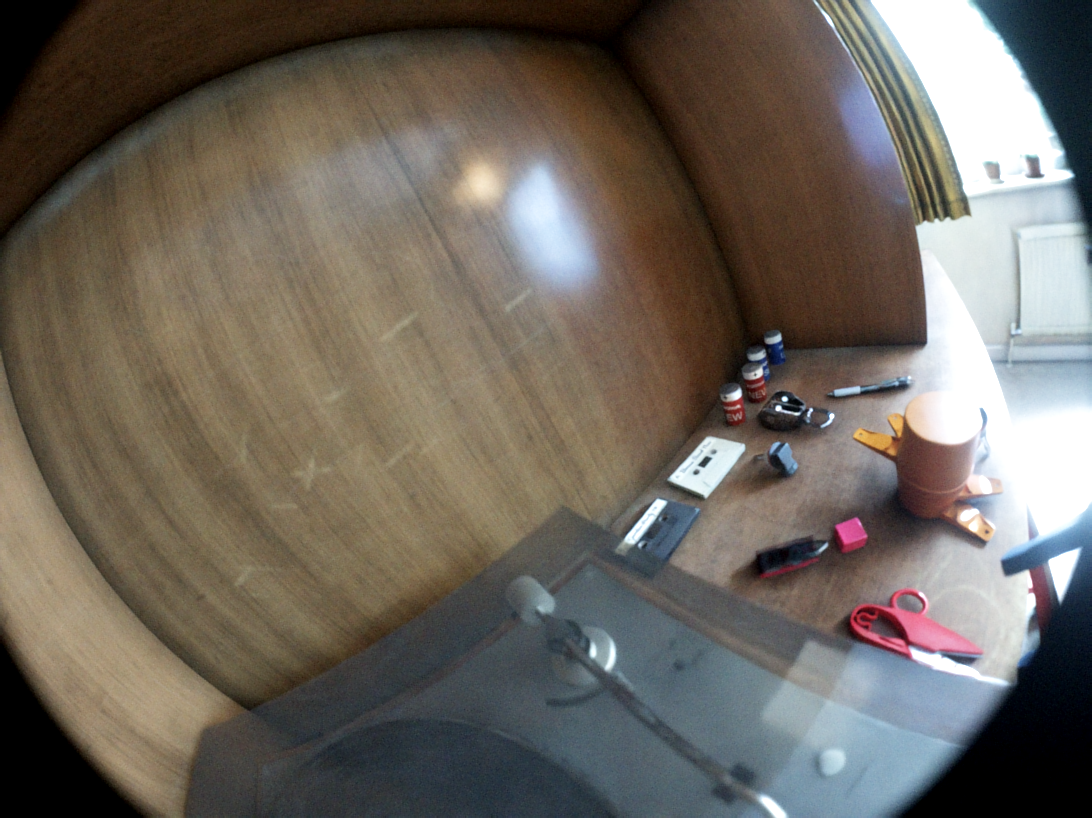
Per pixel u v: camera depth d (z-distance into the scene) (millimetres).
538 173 326
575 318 346
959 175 309
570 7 286
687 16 271
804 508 233
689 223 462
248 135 184
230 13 96
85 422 116
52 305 89
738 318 532
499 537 304
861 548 157
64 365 102
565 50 354
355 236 242
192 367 178
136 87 83
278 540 207
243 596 183
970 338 180
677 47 324
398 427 261
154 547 144
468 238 290
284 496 213
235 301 196
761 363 445
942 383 191
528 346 319
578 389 348
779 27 191
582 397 350
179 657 130
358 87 228
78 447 109
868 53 354
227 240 188
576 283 348
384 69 238
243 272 198
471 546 290
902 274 251
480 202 295
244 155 185
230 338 195
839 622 123
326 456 232
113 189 116
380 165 248
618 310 377
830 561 171
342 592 229
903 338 284
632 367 387
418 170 265
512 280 311
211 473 183
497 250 304
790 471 274
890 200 221
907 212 206
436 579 272
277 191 206
